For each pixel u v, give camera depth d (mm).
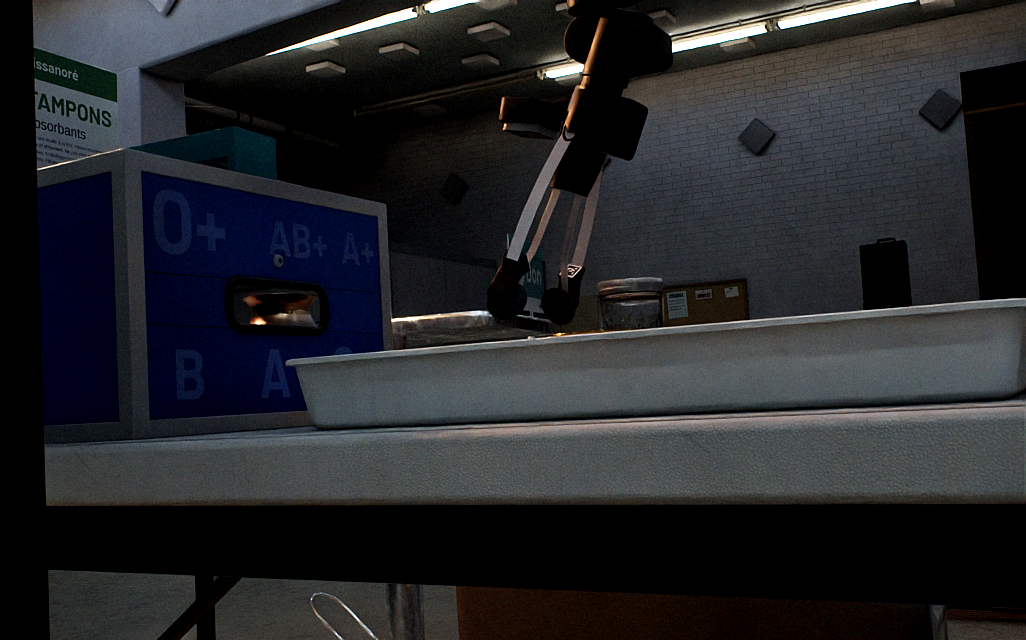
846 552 534
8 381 567
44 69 994
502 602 1619
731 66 11188
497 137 12501
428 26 9654
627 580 589
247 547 719
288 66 10557
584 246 1071
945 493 482
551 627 1586
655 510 583
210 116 11227
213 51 7428
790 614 1453
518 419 654
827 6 9512
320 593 2657
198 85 11003
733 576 561
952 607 3238
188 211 834
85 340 800
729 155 11166
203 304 839
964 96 8012
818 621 1439
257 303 1254
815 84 10767
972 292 10008
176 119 7893
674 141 11460
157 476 714
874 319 547
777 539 551
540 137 1048
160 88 7777
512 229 12365
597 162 1002
